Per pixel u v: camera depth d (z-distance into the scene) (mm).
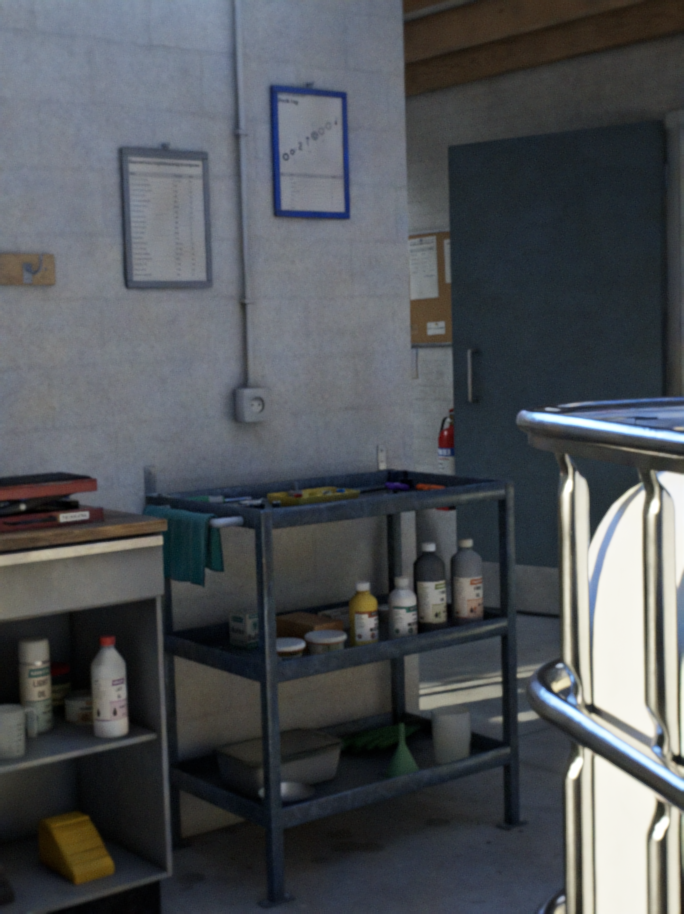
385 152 3835
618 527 1104
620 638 1058
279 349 3656
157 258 3412
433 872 3280
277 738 3099
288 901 3137
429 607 3451
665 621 955
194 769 3512
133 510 3419
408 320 3916
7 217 3182
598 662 1096
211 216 3509
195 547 3109
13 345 3207
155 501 3398
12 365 3208
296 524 3102
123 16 3332
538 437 1117
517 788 3563
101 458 3358
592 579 1118
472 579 3495
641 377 5752
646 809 1028
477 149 6126
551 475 6046
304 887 3214
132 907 3045
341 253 3762
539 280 5998
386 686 3937
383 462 3880
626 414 1264
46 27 3215
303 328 3699
